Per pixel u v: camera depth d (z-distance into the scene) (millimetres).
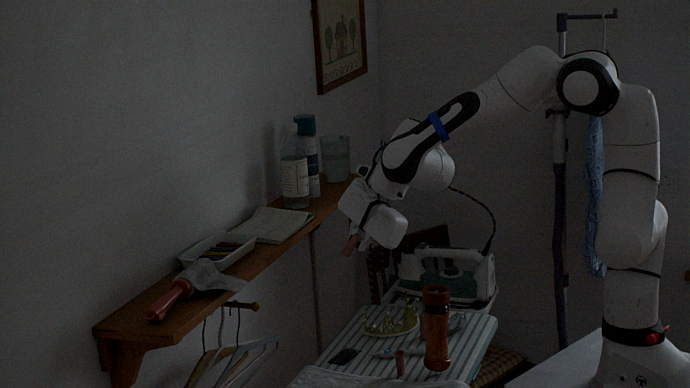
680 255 3102
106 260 1794
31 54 1571
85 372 1745
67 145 1670
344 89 2953
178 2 2003
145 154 1906
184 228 2062
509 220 3262
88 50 1717
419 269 2650
